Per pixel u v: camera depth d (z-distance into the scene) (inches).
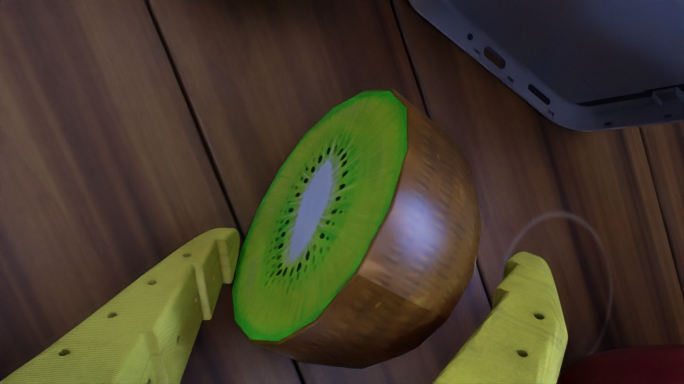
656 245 8.27
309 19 5.67
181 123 5.08
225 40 5.27
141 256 4.93
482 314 6.73
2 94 4.44
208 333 5.21
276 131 5.51
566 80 6.79
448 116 6.49
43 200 4.57
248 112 5.38
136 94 4.90
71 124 4.67
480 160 6.71
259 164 5.43
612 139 7.81
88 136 4.73
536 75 6.95
